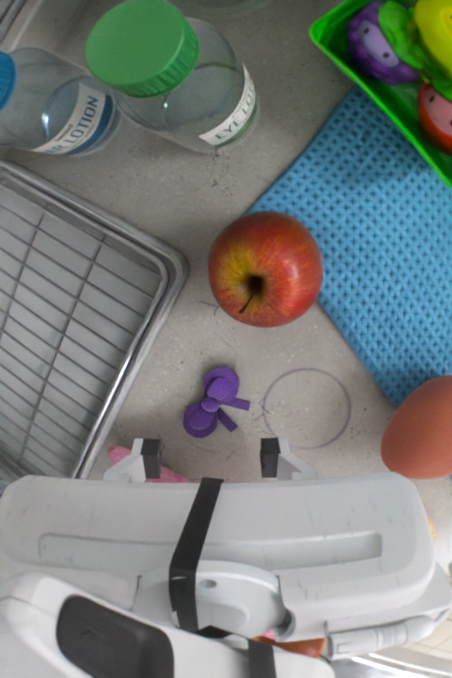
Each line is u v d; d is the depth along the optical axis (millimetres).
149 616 147
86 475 322
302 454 293
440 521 283
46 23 217
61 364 313
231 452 305
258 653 90
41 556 153
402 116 192
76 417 323
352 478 195
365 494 183
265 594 140
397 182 231
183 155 257
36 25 211
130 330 292
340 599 133
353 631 130
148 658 79
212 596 140
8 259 300
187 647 88
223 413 296
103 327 296
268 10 216
